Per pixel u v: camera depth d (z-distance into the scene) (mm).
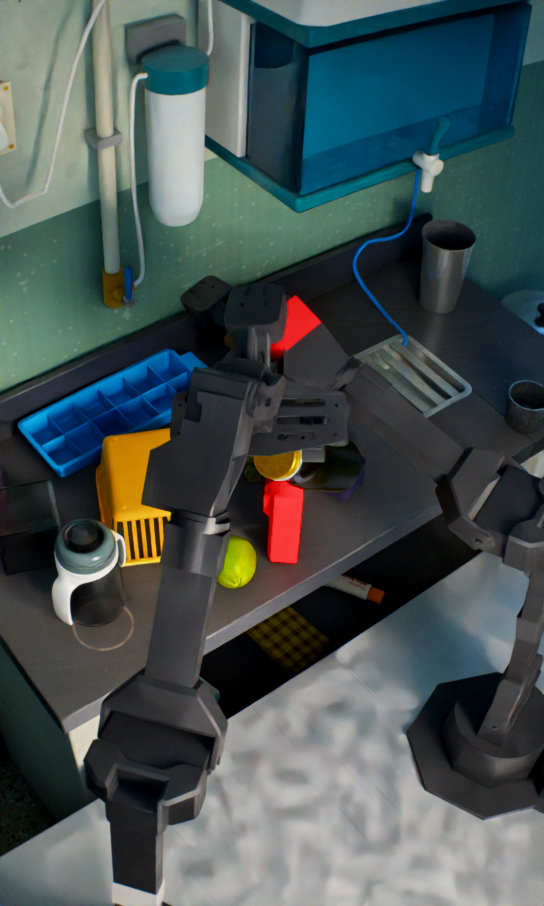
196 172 1262
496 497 1031
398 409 1038
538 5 1581
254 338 889
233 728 1330
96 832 1220
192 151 1233
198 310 1121
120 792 818
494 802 1261
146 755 834
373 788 1280
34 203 1252
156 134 1211
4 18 1050
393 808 1262
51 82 1149
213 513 810
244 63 1171
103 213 1291
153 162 1246
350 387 1024
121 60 1189
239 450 806
